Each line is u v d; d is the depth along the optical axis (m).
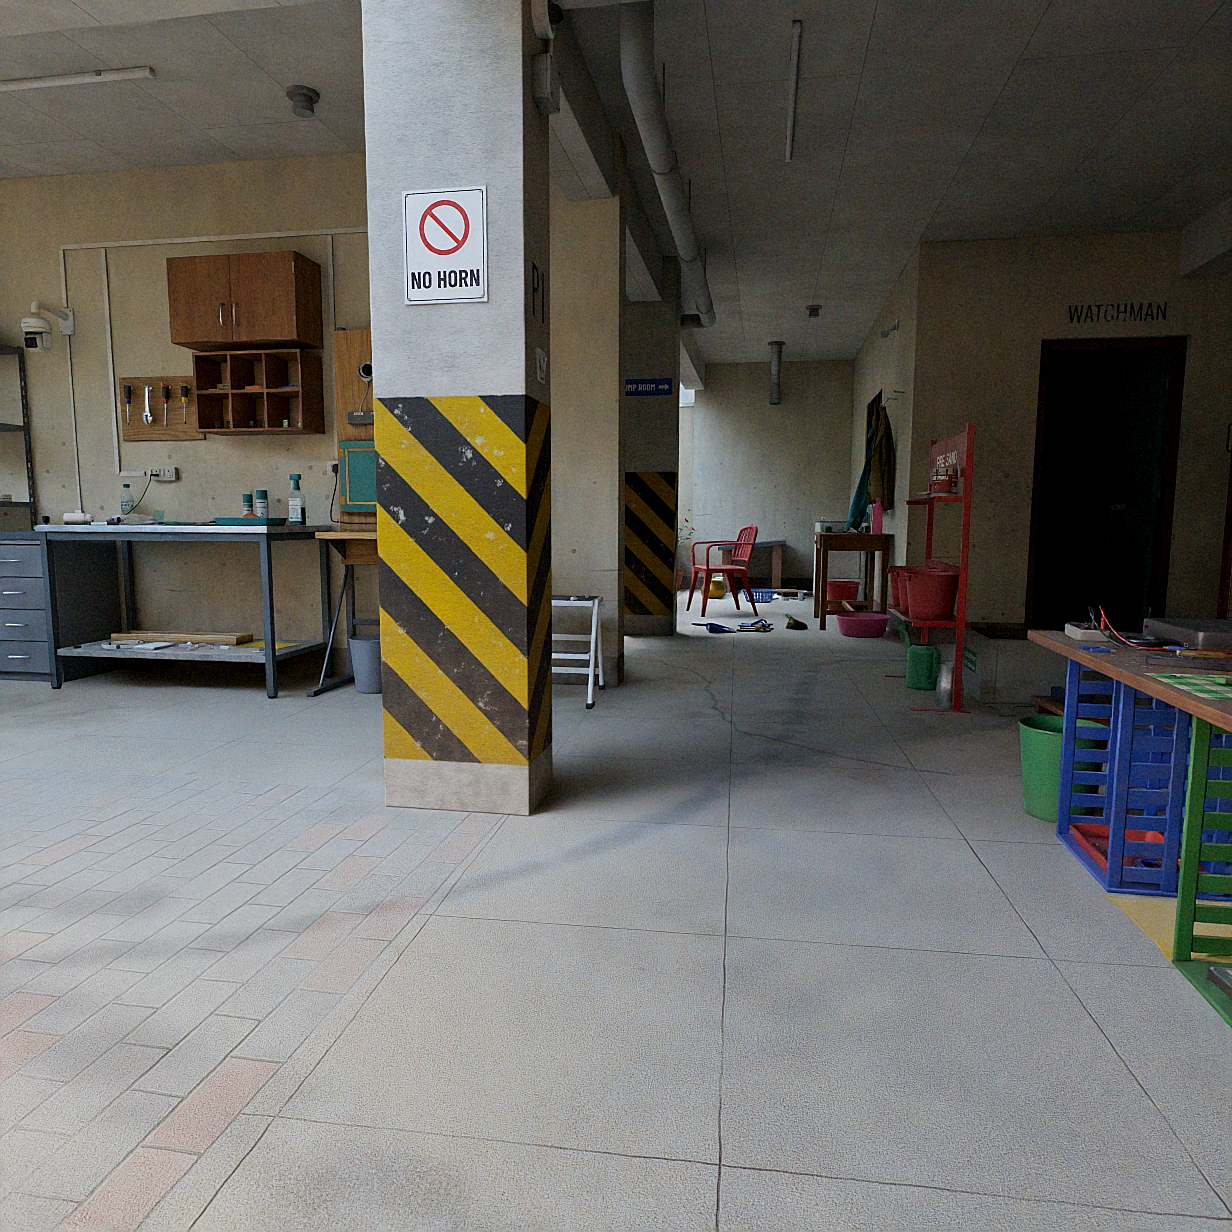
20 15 2.625
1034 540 5.815
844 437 9.953
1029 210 5.080
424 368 2.373
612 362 4.197
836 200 4.931
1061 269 5.548
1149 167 4.455
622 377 4.300
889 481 6.580
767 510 10.203
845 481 10.008
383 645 2.492
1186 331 5.464
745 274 6.430
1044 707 3.799
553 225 4.169
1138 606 5.938
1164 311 5.472
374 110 2.314
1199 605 5.637
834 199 4.916
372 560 4.400
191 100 3.773
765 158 4.360
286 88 3.664
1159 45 3.310
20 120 3.969
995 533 5.806
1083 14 3.109
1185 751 1.913
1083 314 5.556
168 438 4.644
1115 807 1.953
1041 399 5.705
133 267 4.583
